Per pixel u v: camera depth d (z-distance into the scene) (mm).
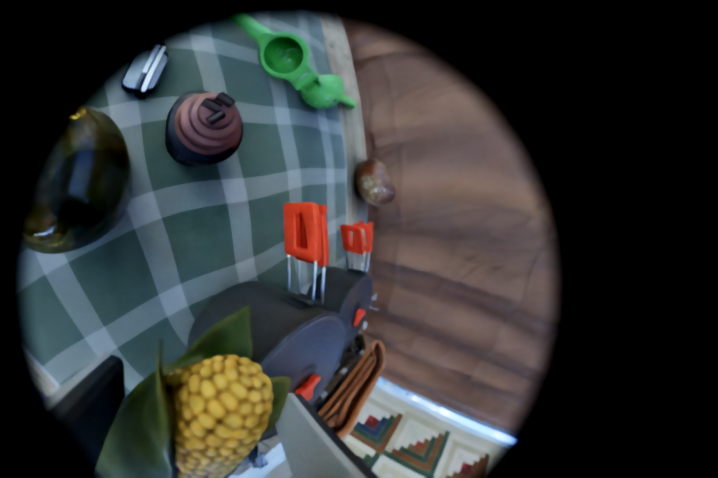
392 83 213
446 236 328
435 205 297
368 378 403
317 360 171
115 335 114
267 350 114
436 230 339
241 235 187
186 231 144
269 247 220
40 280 54
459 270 312
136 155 88
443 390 445
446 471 258
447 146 220
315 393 206
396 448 410
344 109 234
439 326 400
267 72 119
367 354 441
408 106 222
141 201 106
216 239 168
